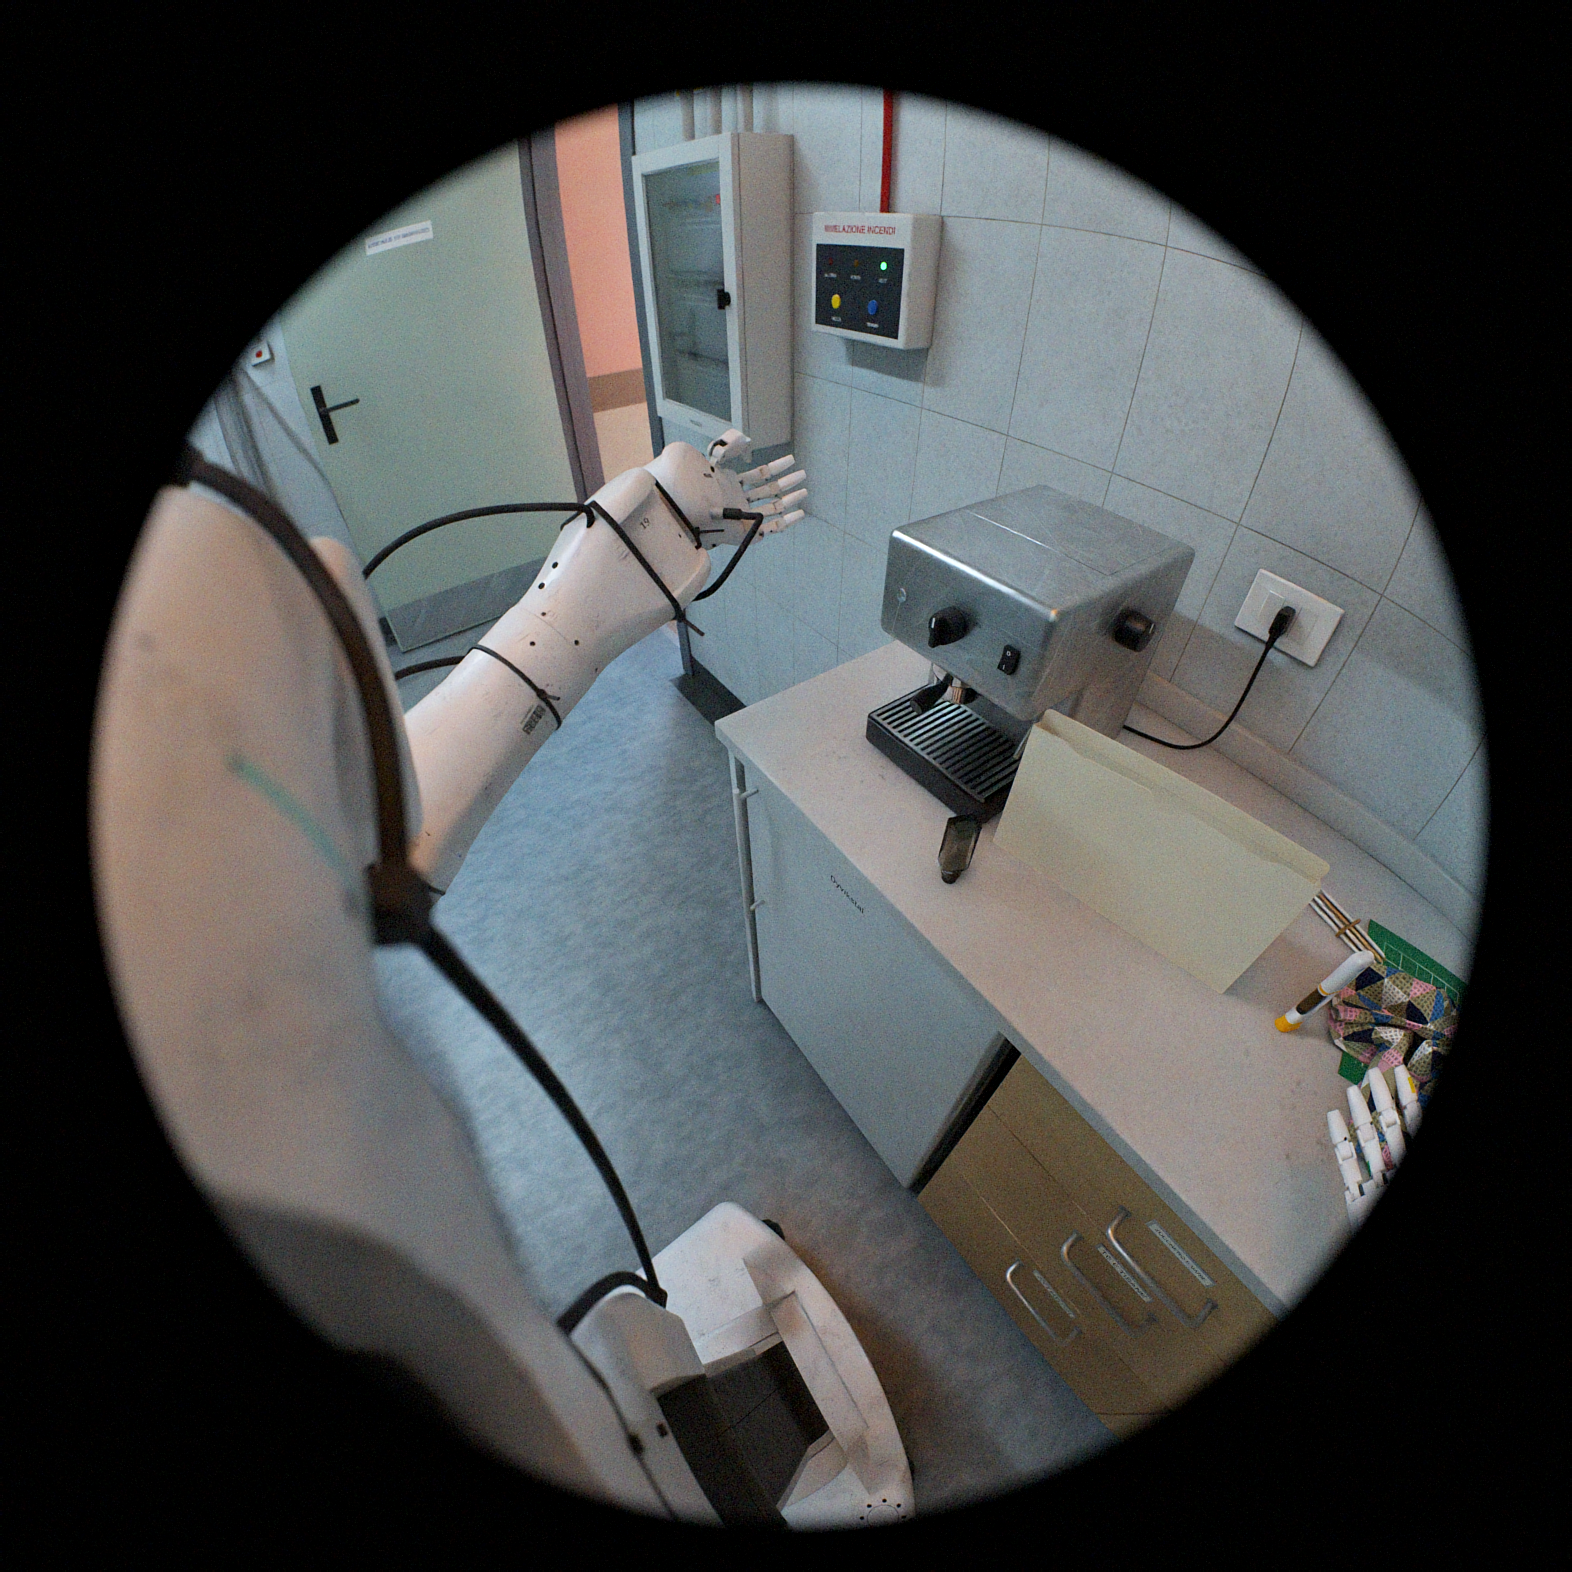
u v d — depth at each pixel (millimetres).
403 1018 1534
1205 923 589
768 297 1162
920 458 1127
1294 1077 547
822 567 1526
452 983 128
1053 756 632
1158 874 607
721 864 1884
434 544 2546
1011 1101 703
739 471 1643
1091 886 678
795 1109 1394
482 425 2387
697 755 2228
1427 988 539
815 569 1553
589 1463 82
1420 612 586
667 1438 217
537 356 2353
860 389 1167
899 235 859
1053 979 632
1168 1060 568
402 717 210
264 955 53
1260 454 671
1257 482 690
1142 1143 517
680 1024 1536
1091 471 870
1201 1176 493
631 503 434
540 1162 1307
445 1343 70
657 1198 1263
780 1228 1126
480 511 413
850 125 871
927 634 709
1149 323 702
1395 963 620
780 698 966
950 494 1108
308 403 1948
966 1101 851
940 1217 1099
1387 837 706
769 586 1771
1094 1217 651
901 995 851
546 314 2319
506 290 2133
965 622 653
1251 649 788
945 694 772
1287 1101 531
